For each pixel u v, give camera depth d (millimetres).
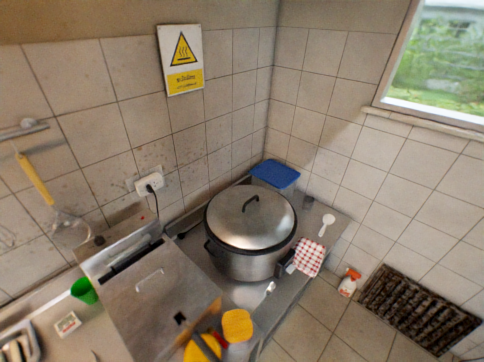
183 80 952
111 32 709
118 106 822
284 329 1460
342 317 1520
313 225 1369
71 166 794
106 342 791
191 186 1306
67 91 693
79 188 847
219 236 956
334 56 1104
